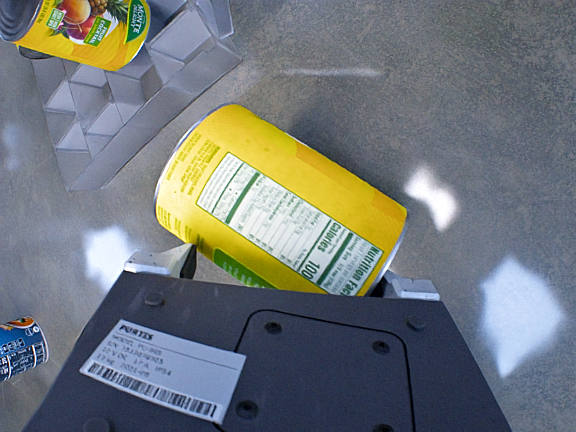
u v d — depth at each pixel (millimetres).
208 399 70
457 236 237
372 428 68
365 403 74
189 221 149
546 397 218
